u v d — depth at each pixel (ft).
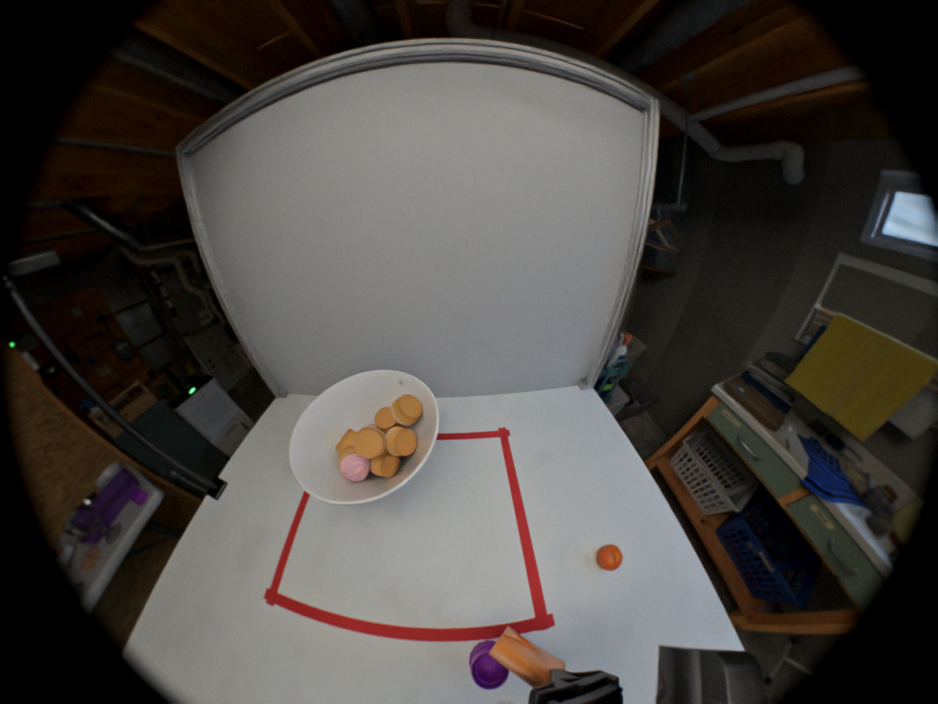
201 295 3.514
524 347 1.768
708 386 2.739
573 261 1.354
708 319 2.749
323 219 0.988
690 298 3.184
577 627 0.346
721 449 1.988
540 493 1.145
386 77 0.510
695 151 1.706
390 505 1.038
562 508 1.022
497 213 1.137
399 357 1.702
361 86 0.514
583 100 0.646
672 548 0.553
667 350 4.031
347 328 1.486
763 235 1.196
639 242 1.174
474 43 0.388
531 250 1.295
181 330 2.840
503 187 1.038
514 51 0.422
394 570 0.658
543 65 0.496
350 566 0.617
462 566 0.724
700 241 2.589
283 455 1.170
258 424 1.368
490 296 1.471
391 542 0.812
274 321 1.332
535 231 1.218
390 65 0.460
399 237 1.161
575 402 1.935
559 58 0.432
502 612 0.480
